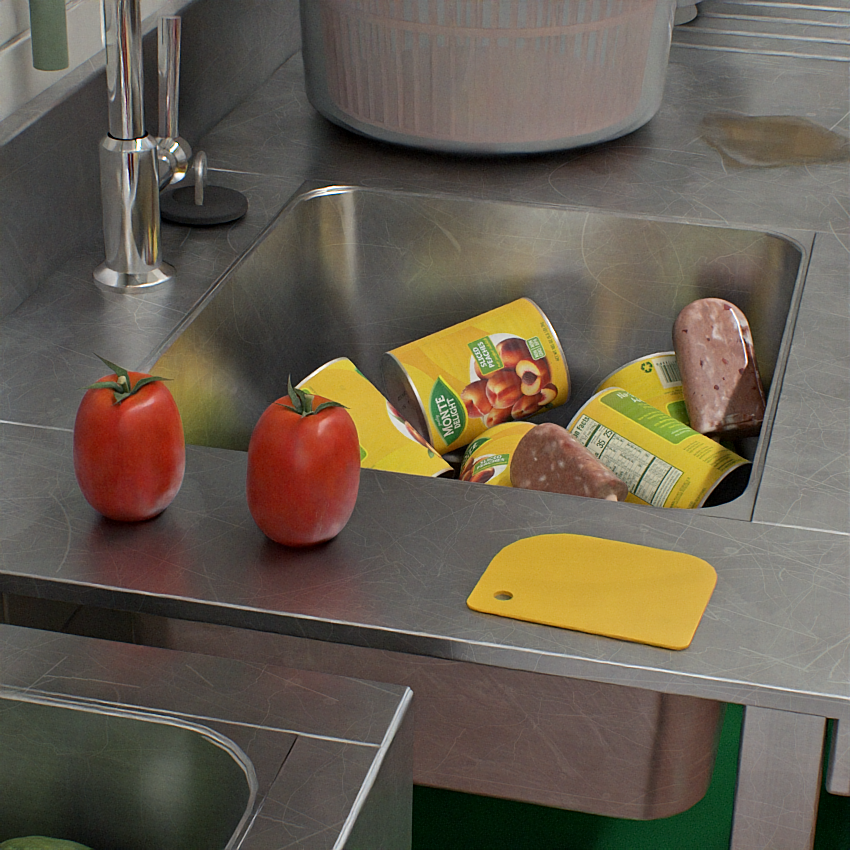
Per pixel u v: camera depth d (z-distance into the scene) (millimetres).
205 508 984
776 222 1345
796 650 882
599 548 953
